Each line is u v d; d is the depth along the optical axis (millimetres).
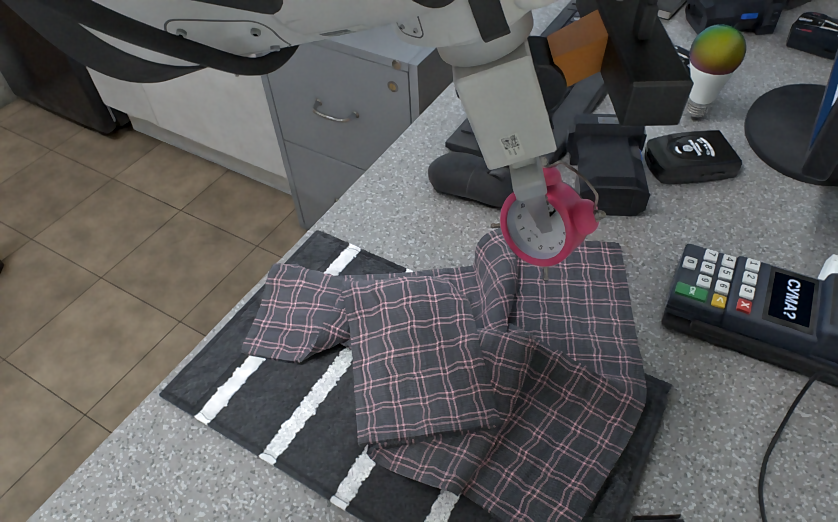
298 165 1770
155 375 1653
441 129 826
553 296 632
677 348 591
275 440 540
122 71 244
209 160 2232
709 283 589
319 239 696
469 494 499
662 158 735
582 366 550
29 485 1466
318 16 200
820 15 925
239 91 1752
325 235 700
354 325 582
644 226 697
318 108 1556
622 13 336
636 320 614
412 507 498
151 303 1814
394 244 693
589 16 346
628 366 571
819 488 500
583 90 838
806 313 560
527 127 349
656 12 307
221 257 1923
